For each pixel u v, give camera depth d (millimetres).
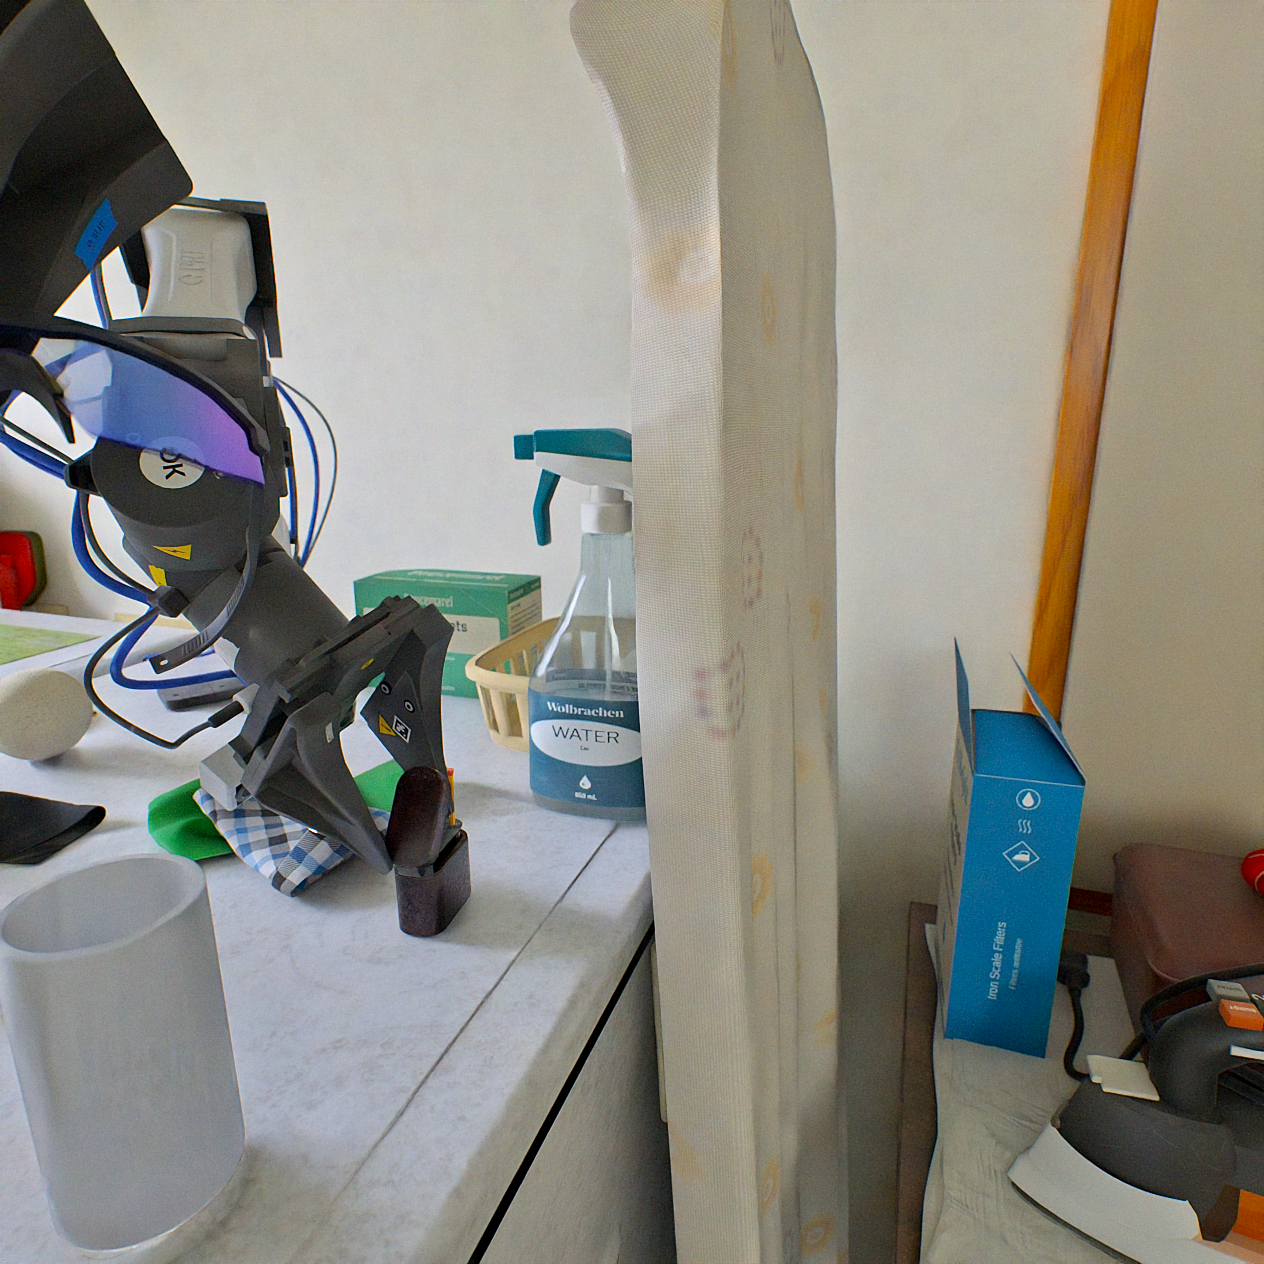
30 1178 302
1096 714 796
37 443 383
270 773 394
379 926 447
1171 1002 593
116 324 431
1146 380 716
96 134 273
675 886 416
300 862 473
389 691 431
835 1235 712
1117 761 800
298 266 1008
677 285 348
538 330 926
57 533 1260
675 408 356
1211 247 679
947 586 847
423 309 966
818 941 639
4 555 1260
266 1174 303
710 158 338
